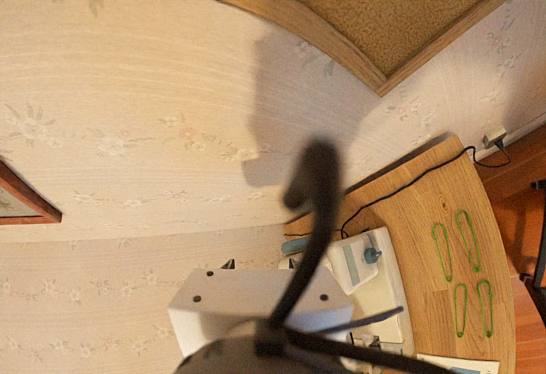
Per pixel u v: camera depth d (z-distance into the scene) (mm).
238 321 99
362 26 95
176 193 313
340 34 98
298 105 188
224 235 684
